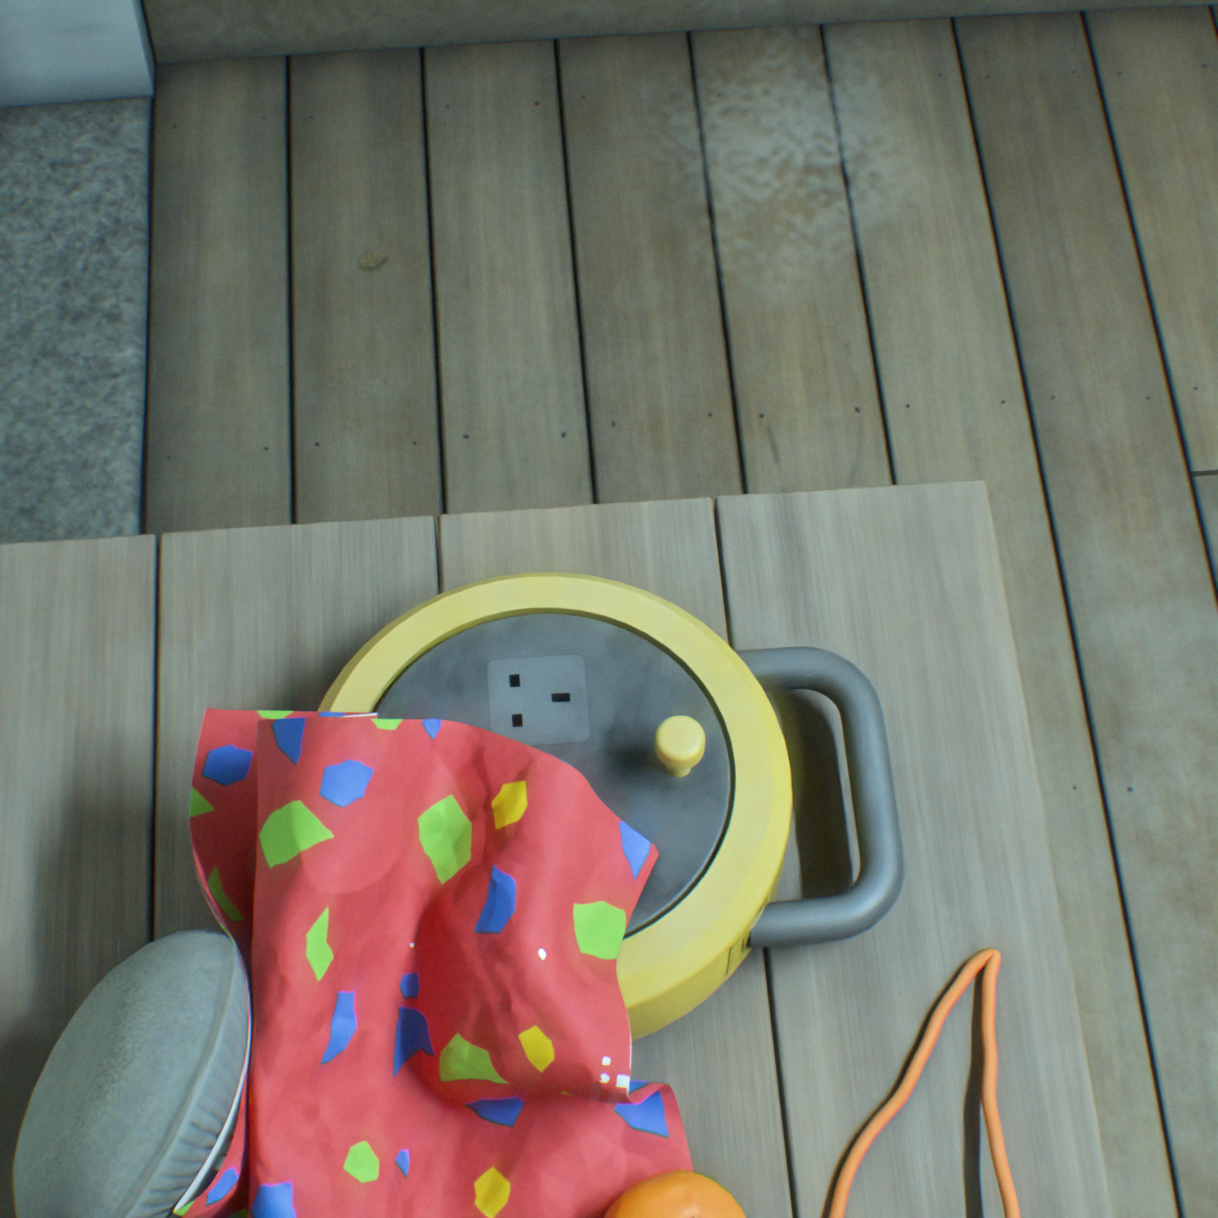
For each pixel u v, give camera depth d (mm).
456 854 1160
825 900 1216
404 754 1137
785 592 1352
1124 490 2401
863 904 1212
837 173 2595
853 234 2566
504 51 2680
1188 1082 2106
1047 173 2596
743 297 2516
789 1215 1182
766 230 2558
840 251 2544
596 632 1255
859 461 2418
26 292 2521
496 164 2602
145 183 2594
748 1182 1190
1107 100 2645
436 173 2596
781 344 2487
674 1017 1212
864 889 1217
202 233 2558
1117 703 2286
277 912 1112
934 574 1357
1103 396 2456
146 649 1335
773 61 2672
